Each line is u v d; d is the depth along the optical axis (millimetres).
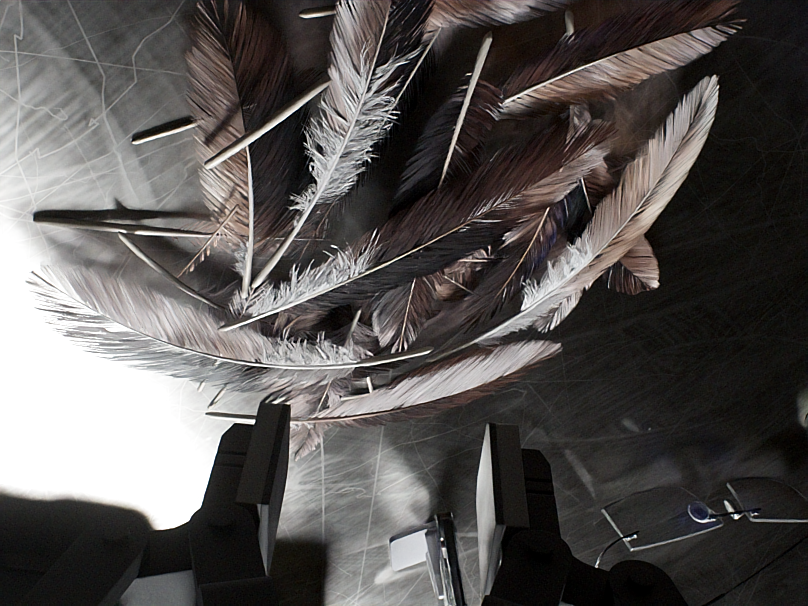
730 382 466
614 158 344
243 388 330
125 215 288
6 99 253
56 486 350
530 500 223
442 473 430
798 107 360
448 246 311
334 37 275
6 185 269
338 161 281
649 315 409
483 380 370
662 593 196
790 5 327
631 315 405
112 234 291
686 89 335
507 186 305
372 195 316
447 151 293
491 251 352
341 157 281
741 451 513
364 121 293
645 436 470
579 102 309
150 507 376
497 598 185
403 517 441
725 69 335
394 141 305
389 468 414
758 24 327
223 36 263
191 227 295
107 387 329
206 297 309
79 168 273
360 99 271
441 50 287
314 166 301
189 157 283
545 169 306
